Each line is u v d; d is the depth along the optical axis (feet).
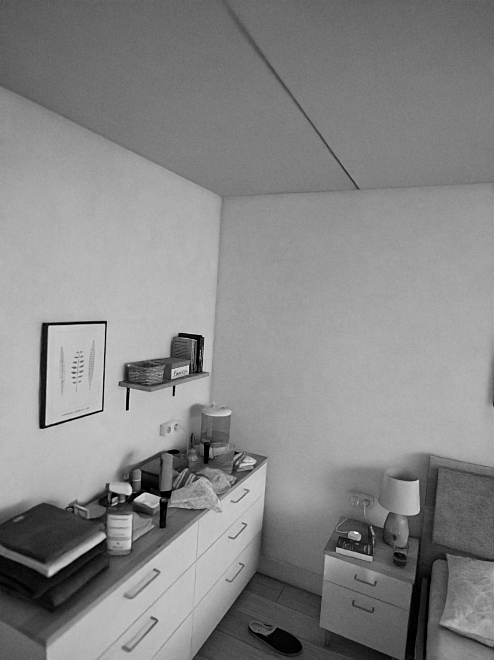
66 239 5.529
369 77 3.916
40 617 4.061
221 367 9.245
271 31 3.336
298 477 8.556
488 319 6.945
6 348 4.913
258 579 8.783
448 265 7.172
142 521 5.723
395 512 7.000
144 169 6.763
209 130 5.432
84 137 5.635
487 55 3.463
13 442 5.110
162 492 6.505
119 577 4.697
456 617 5.445
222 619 7.634
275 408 8.715
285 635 7.097
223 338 9.190
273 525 8.853
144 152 6.467
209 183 8.023
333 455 8.211
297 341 8.437
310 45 3.485
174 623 5.840
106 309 6.298
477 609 5.460
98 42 3.641
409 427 7.566
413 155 5.844
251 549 8.221
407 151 5.709
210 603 6.805
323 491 8.334
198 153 6.350
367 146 5.624
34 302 5.189
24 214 4.958
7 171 4.723
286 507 8.703
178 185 7.622
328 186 7.688
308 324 8.319
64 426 5.792
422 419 7.463
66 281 5.592
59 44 3.711
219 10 3.130
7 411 5.000
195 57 3.774
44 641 3.810
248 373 8.957
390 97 4.265
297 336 8.432
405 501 6.966
